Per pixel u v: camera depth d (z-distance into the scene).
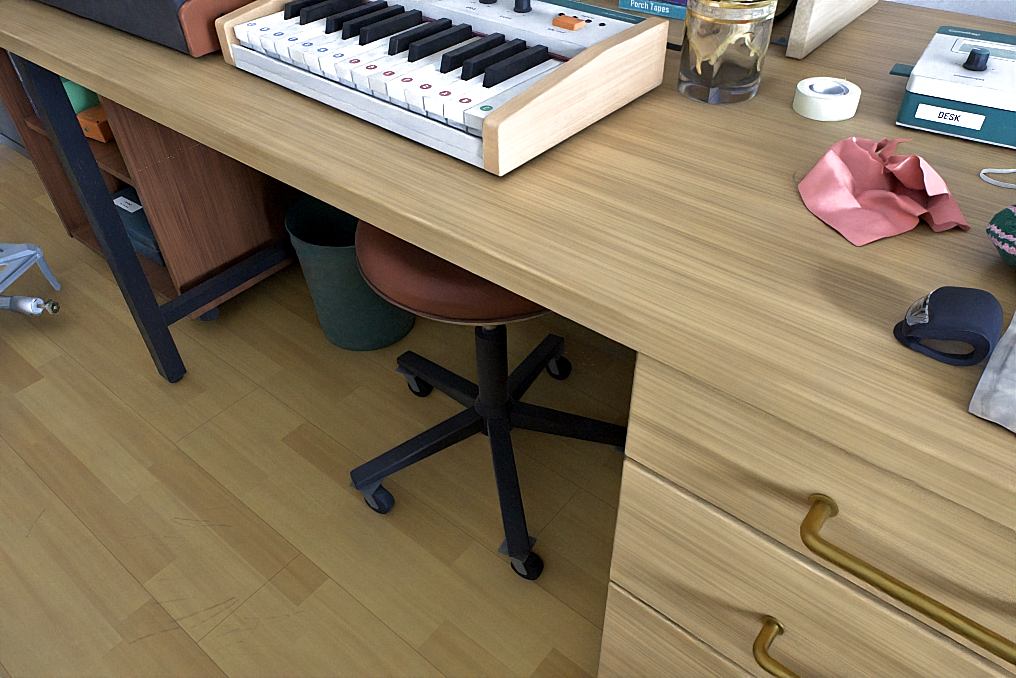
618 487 1.278
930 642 0.475
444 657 1.059
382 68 0.665
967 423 0.393
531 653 1.061
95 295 1.732
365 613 1.113
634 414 0.545
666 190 0.583
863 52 0.789
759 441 0.478
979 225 0.535
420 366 1.373
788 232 0.534
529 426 1.248
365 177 0.611
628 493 0.604
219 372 1.522
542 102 0.593
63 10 0.964
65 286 1.761
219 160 1.469
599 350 1.545
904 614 0.484
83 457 1.359
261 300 1.702
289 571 1.170
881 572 0.429
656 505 0.588
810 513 0.461
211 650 1.076
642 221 0.550
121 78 0.785
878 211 0.546
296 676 1.044
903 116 0.644
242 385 1.492
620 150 0.636
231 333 1.615
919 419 0.396
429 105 0.617
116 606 1.133
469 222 0.555
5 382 1.515
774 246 0.521
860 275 0.493
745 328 0.455
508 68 0.636
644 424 0.544
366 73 0.657
